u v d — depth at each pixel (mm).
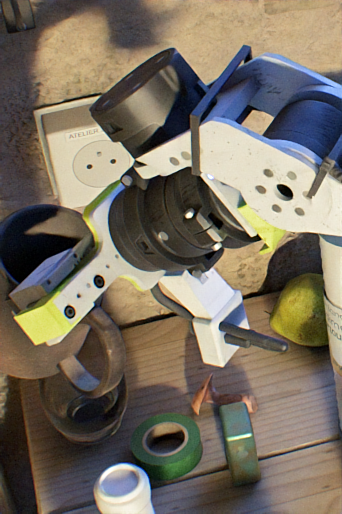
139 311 1461
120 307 1452
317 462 1295
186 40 1302
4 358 1003
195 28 1298
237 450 1250
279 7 1308
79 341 1015
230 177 810
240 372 1393
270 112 861
